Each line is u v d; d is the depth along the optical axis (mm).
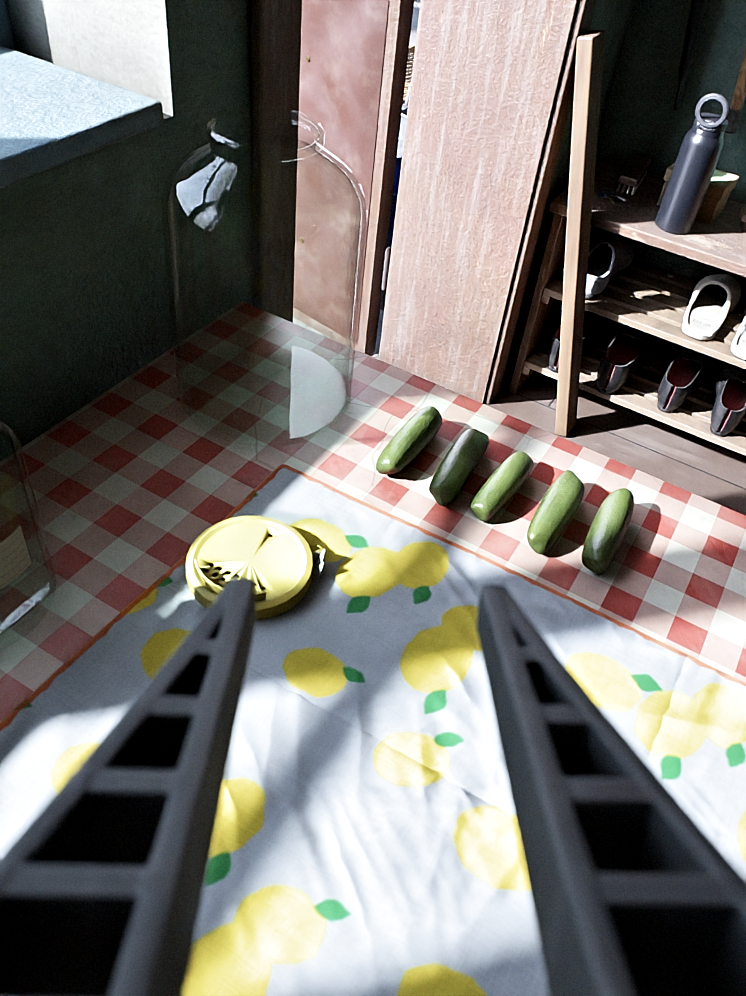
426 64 1618
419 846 464
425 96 1656
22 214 612
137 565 590
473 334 1925
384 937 428
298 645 553
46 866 79
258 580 574
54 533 603
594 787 92
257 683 528
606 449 1952
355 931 429
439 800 484
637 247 2009
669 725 537
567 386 1877
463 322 1920
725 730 538
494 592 134
